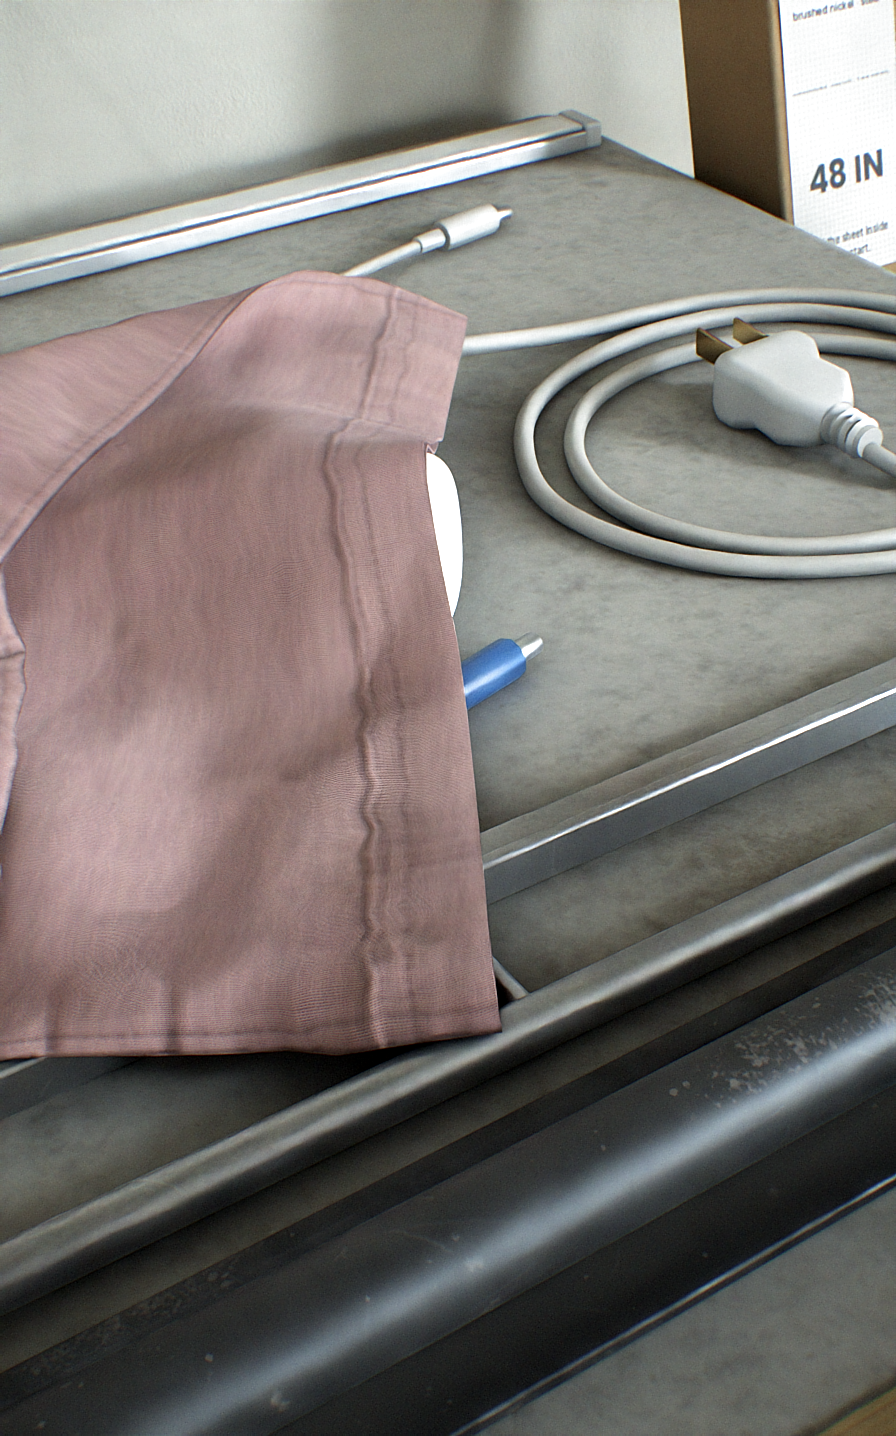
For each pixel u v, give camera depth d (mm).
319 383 514
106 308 619
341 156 752
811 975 362
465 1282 280
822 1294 308
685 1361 299
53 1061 342
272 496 449
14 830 390
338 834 392
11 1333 306
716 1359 299
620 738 428
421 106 760
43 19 667
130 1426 259
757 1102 304
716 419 548
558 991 350
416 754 411
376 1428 287
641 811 396
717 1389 295
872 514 503
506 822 394
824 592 474
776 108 673
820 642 456
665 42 807
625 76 805
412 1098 335
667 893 386
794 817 404
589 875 391
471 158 699
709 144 709
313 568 444
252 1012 342
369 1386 293
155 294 627
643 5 793
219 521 452
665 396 560
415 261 643
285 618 443
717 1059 307
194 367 520
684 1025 352
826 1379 296
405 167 688
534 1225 286
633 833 398
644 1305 304
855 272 627
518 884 386
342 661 437
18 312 618
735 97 688
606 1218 291
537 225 665
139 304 621
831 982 323
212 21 699
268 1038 341
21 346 598
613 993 352
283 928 361
